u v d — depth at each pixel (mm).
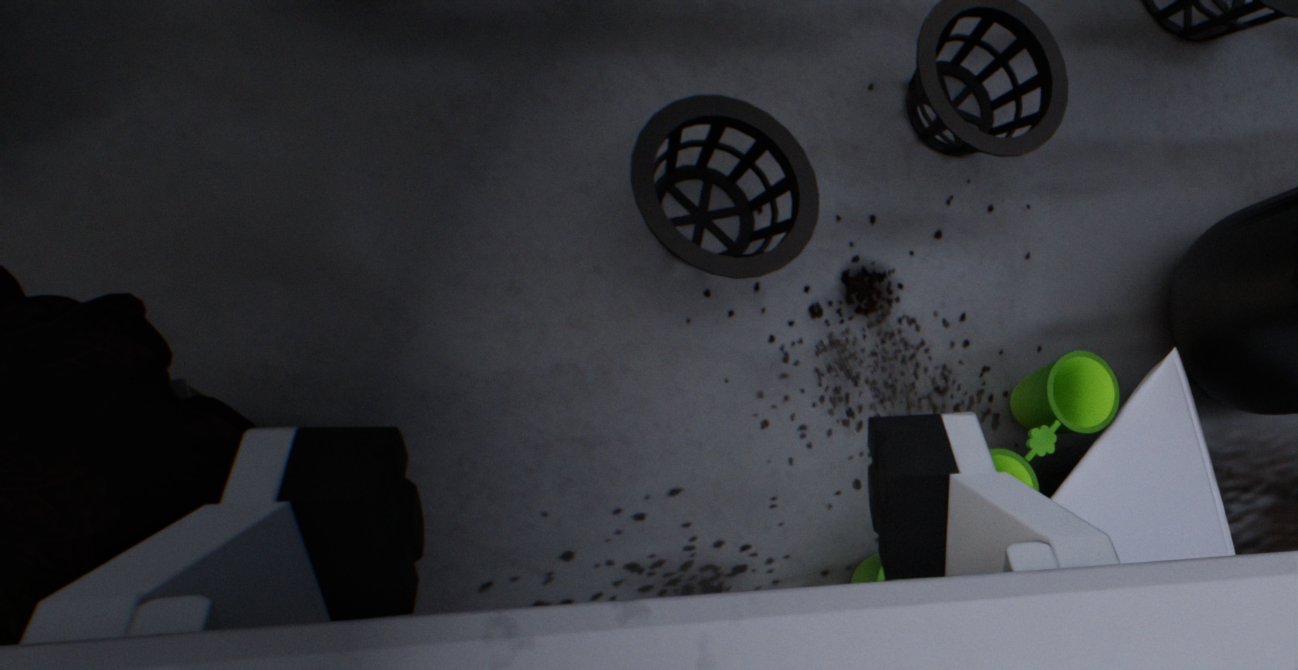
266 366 411
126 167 392
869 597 137
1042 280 542
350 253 420
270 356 411
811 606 134
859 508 507
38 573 281
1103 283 557
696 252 426
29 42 379
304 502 147
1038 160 539
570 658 123
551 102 447
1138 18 560
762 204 470
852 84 498
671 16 465
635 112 460
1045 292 543
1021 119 505
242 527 141
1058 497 499
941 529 177
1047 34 486
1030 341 541
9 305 282
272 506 144
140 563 134
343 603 156
